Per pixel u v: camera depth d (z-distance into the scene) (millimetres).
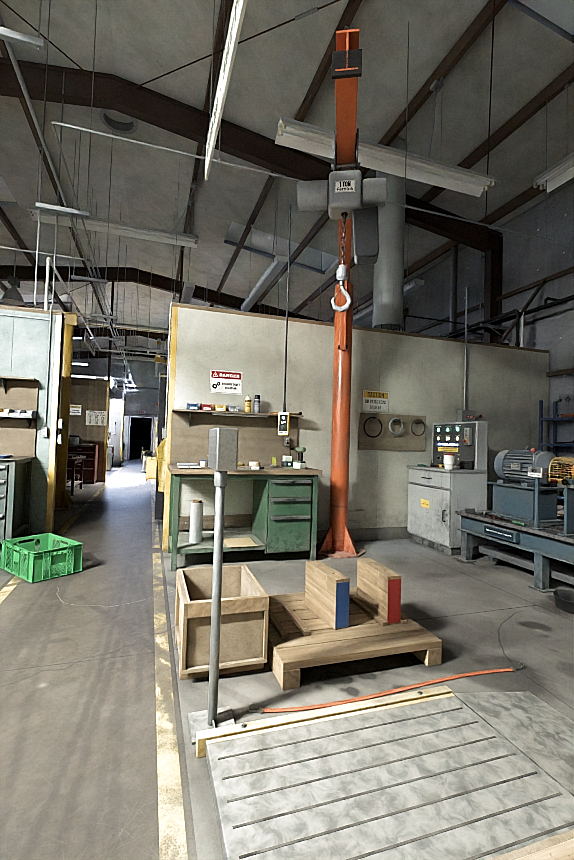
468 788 1359
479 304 7321
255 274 10472
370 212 2484
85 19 4559
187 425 4403
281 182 6825
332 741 1555
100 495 8225
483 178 4541
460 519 4500
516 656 2355
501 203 6471
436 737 1593
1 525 4046
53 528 4889
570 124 4940
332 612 2366
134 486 9884
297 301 11787
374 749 1521
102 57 5031
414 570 3914
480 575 3821
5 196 7697
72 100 5010
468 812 1270
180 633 2309
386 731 1618
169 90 5390
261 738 1560
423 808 1280
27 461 4510
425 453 5348
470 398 5591
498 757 1498
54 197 7751
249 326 4662
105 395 10620
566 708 1895
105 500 7606
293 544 4046
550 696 1983
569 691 2029
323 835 1182
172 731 1670
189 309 4460
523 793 1346
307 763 1445
